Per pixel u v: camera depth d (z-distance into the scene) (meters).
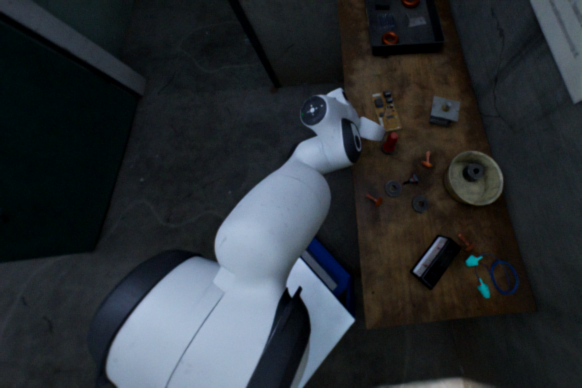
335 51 1.633
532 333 0.785
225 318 0.243
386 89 0.984
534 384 0.807
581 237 0.587
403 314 0.732
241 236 0.256
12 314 1.440
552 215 0.661
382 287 0.754
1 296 1.466
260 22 1.351
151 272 0.257
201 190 1.675
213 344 0.230
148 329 0.231
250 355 0.233
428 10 1.118
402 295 0.748
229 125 1.837
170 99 1.895
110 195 1.637
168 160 1.738
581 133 0.563
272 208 0.283
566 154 0.604
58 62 1.407
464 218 0.827
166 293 0.247
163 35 2.091
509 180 0.821
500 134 0.849
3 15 1.210
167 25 2.127
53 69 1.383
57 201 1.365
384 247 0.791
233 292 0.258
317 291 0.804
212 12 2.188
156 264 0.265
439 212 0.832
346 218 1.640
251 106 1.893
